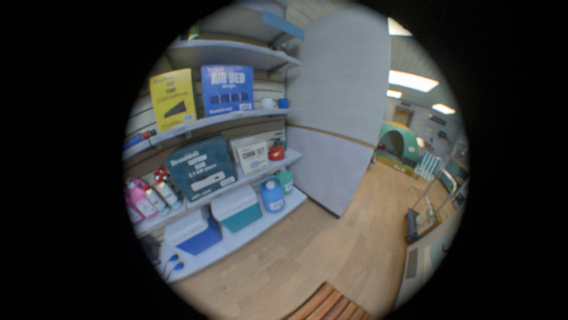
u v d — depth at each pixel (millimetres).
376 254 592
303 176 1179
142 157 210
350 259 615
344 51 371
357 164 659
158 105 147
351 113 557
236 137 744
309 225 958
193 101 268
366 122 510
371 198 1235
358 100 486
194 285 253
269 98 540
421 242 360
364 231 834
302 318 228
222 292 311
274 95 815
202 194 417
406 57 486
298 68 659
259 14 180
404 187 1366
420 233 453
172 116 219
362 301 275
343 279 475
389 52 208
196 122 300
